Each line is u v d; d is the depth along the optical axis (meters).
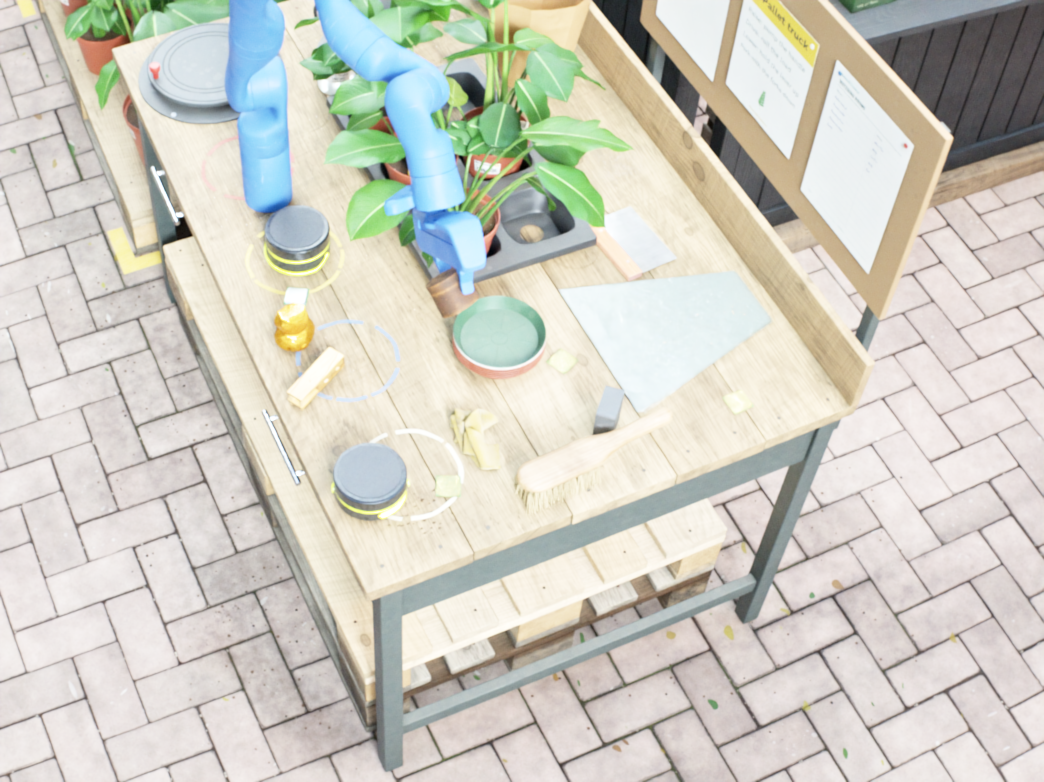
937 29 3.546
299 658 3.153
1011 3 3.192
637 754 3.068
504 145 2.669
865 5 3.112
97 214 3.878
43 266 3.758
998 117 3.980
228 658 3.140
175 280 3.436
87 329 3.644
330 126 2.972
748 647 3.232
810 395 2.640
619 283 2.768
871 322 2.546
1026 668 3.233
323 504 2.445
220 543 3.309
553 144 2.449
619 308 2.728
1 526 3.293
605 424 2.499
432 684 3.007
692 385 2.637
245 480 3.412
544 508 2.466
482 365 2.575
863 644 3.252
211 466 3.428
